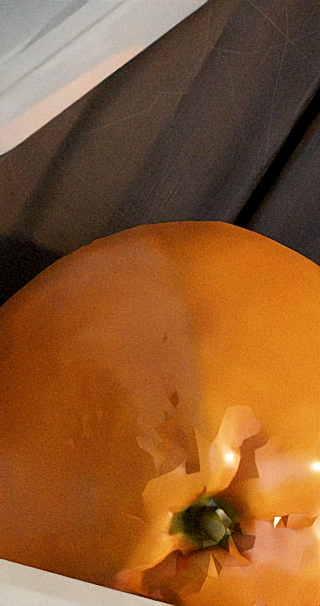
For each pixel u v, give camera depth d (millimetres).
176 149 210
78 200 209
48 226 209
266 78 210
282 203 211
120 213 210
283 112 210
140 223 210
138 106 209
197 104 209
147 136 209
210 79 209
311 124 212
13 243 209
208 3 209
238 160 210
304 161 211
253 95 210
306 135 211
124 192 209
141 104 209
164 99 209
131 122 209
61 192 209
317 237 211
